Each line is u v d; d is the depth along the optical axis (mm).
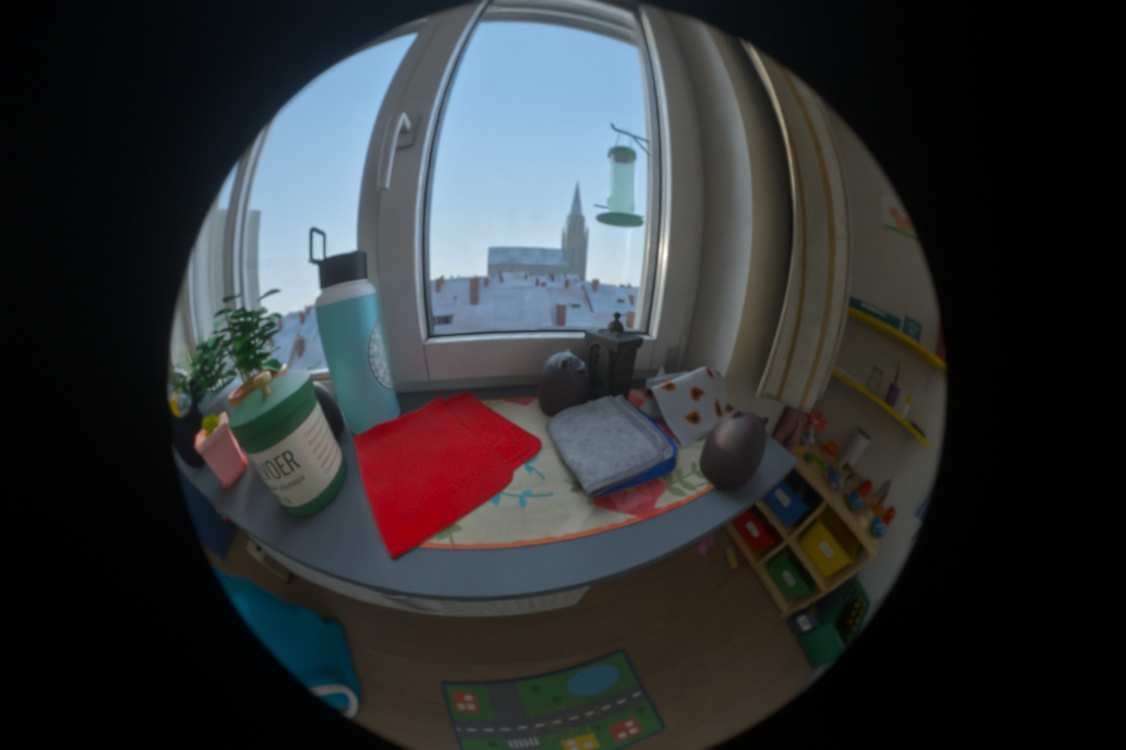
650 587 660
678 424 274
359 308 181
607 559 136
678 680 236
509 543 145
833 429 524
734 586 551
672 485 200
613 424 253
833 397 535
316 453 122
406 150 151
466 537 144
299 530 85
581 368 288
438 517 153
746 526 727
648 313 398
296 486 94
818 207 103
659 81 127
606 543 149
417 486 175
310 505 105
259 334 101
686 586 629
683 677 242
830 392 554
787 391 247
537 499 186
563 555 140
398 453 208
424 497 165
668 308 367
